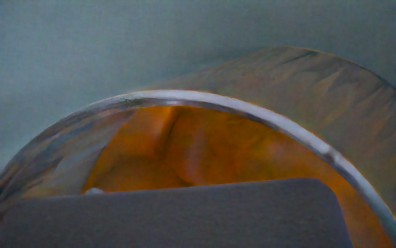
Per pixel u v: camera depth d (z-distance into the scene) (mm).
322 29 249
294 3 250
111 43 265
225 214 89
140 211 91
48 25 269
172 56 260
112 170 212
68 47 268
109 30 264
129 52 263
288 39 251
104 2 264
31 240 87
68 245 85
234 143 233
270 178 232
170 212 91
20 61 272
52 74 270
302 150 228
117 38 264
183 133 231
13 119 275
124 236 86
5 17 273
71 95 269
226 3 255
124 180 207
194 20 258
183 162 234
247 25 254
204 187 96
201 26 257
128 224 89
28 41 271
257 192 93
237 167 233
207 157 236
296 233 84
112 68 265
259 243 83
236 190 94
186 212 90
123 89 265
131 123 218
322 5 248
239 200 92
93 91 267
